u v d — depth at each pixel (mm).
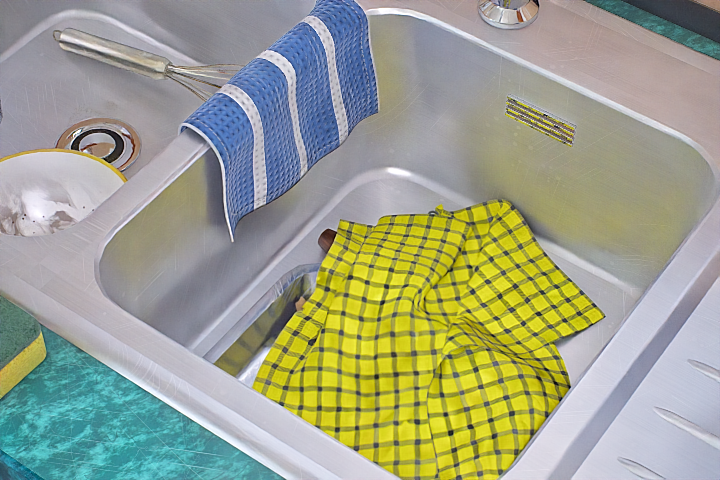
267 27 1273
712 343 959
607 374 934
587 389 927
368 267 1151
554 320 1163
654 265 1158
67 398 922
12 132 1299
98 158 1187
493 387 1089
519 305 1171
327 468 888
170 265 1085
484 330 1150
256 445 896
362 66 1183
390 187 1260
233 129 1073
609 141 1116
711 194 1055
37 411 915
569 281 1193
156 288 1082
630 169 1120
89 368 937
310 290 1166
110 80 1343
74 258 993
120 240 1020
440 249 1191
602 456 902
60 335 953
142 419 912
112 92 1332
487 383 1092
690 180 1086
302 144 1160
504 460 1047
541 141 1158
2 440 901
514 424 1064
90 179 1200
